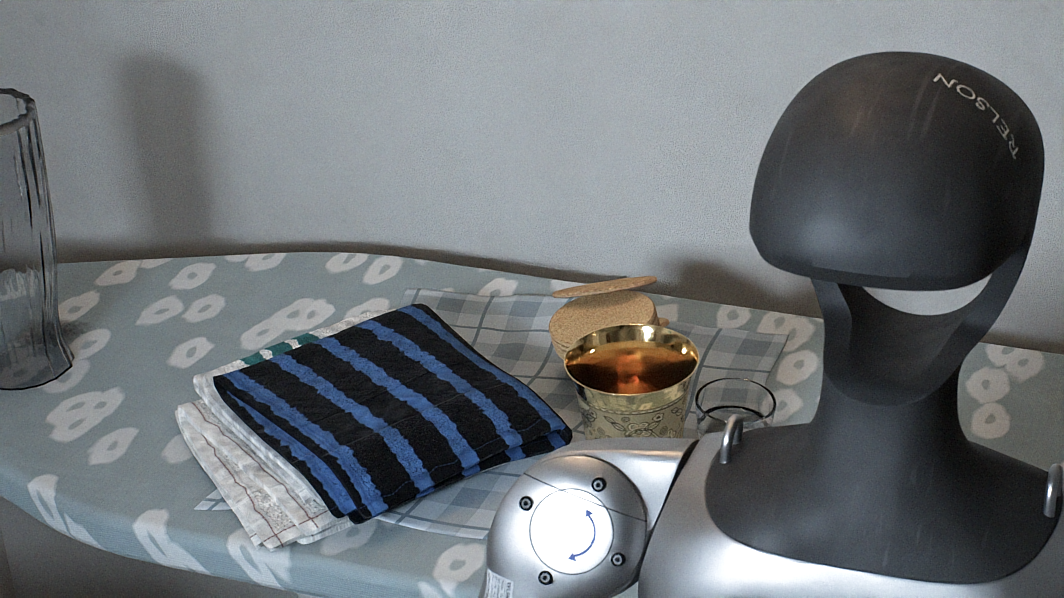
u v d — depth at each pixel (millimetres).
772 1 1501
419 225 1692
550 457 940
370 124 1662
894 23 1478
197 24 1670
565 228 1648
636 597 1247
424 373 1386
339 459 1299
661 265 1635
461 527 1311
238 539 1306
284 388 1373
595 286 1469
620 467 935
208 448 1376
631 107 1578
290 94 1673
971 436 1398
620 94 1576
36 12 1716
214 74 1688
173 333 1536
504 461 1347
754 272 1611
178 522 1322
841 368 881
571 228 1646
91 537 1343
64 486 1360
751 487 896
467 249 1688
